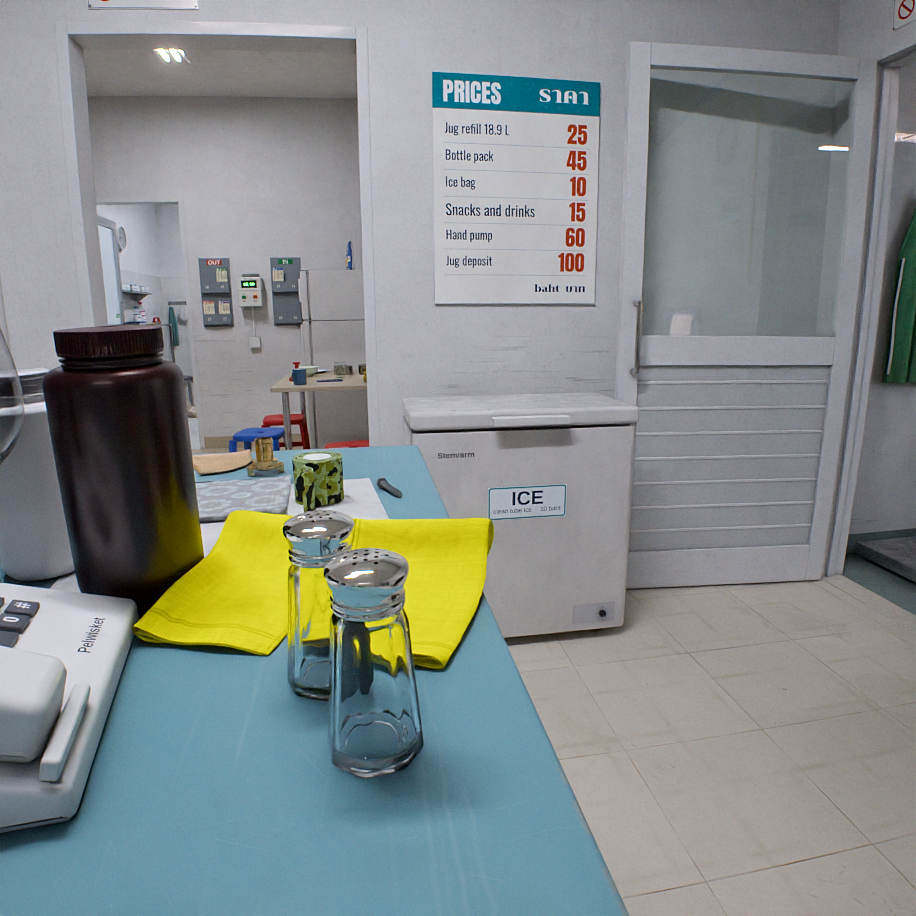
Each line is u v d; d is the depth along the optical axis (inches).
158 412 15.79
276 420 157.11
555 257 89.15
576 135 85.70
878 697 67.96
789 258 95.64
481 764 11.05
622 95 85.91
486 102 82.78
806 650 78.61
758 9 86.07
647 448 92.72
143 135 181.39
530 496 76.32
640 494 94.35
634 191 83.62
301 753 11.33
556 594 80.07
